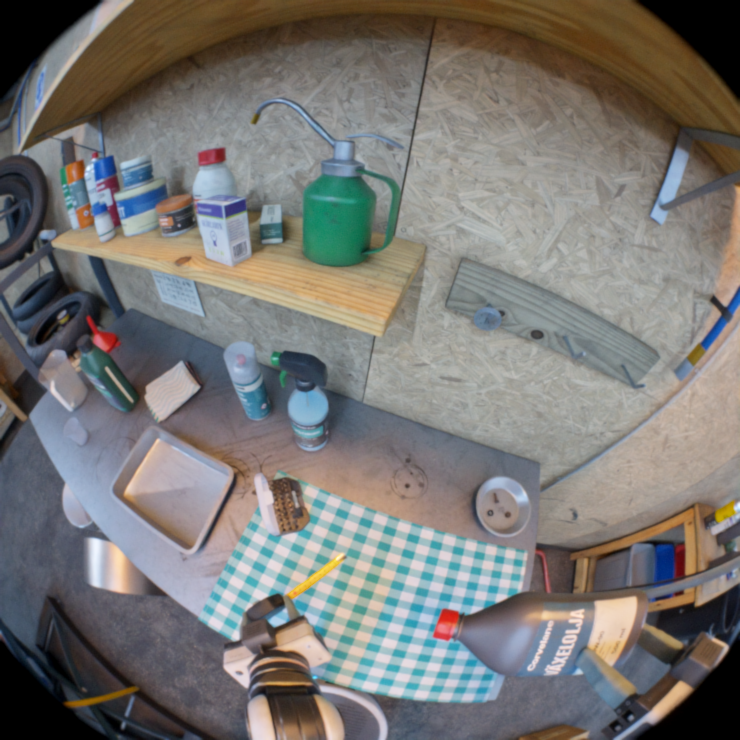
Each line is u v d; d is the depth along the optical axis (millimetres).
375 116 241
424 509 507
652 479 487
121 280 702
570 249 273
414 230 341
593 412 433
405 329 469
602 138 157
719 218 109
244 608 328
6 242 349
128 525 365
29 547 492
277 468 527
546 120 176
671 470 433
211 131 289
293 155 305
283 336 598
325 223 231
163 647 564
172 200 290
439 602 377
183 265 252
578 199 225
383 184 307
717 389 246
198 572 352
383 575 410
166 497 429
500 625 136
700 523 393
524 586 393
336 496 505
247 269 252
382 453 583
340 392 675
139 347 681
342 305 226
